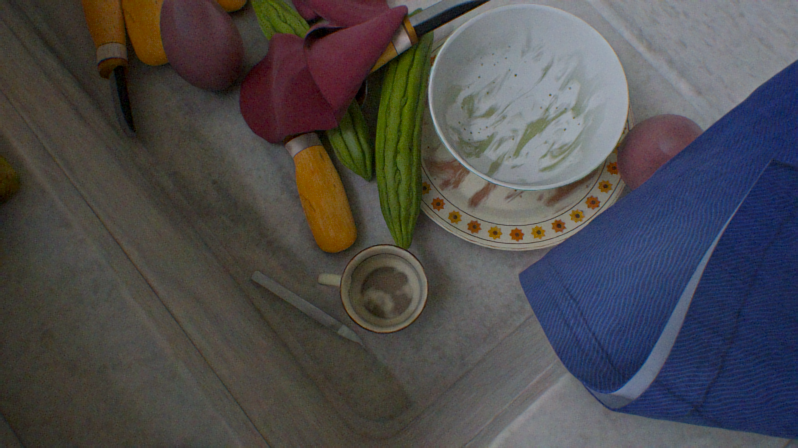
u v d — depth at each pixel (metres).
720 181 0.246
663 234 0.240
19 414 0.219
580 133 0.397
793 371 0.200
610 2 0.442
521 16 0.378
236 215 0.419
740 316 0.209
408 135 0.375
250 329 0.345
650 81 0.439
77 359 0.223
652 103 0.435
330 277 0.359
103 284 0.229
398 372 0.396
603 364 0.217
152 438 0.217
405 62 0.386
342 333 0.397
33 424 0.218
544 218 0.402
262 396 0.278
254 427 0.243
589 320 0.228
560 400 0.219
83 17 0.452
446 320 0.403
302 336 0.401
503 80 0.418
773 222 0.226
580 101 0.401
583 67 0.389
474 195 0.414
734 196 0.238
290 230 0.417
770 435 0.203
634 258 0.237
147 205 0.347
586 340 0.224
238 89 0.439
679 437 0.216
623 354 0.219
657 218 0.248
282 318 0.404
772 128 0.251
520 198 0.414
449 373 0.395
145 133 0.432
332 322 0.398
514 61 0.411
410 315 0.380
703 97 0.429
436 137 0.423
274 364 0.335
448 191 0.408
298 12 0.452
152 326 0.227
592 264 0.246
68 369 0.222
